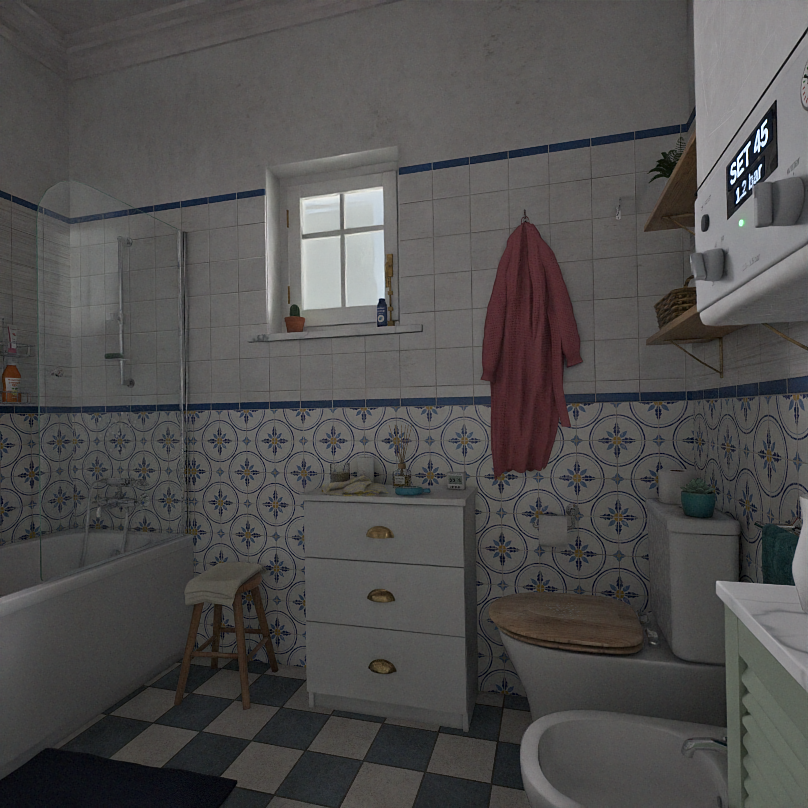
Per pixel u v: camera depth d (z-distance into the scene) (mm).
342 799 1446
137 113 2458
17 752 1561
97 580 1848
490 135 1997
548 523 1822
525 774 979
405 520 1780
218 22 2286
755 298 506
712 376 1579
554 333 1850
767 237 449
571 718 1150
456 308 2024
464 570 1734
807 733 467
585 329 1892
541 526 1821
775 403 1147
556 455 1919
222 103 2328
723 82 562
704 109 629
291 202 2359
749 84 492
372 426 2119
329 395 2173
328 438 2173
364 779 1524
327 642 1860
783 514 1118
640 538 1840
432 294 2051
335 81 2176
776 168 430
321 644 1866
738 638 634
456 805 1417
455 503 1720
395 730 1757
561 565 1914
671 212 1498
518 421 1900
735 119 529
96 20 2314
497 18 1990
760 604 604
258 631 2151
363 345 2131
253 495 2272
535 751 1040
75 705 1754
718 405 1529
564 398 1854
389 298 2217
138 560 2018
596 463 1881
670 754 1090
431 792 1467
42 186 2431
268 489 2251
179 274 2326
